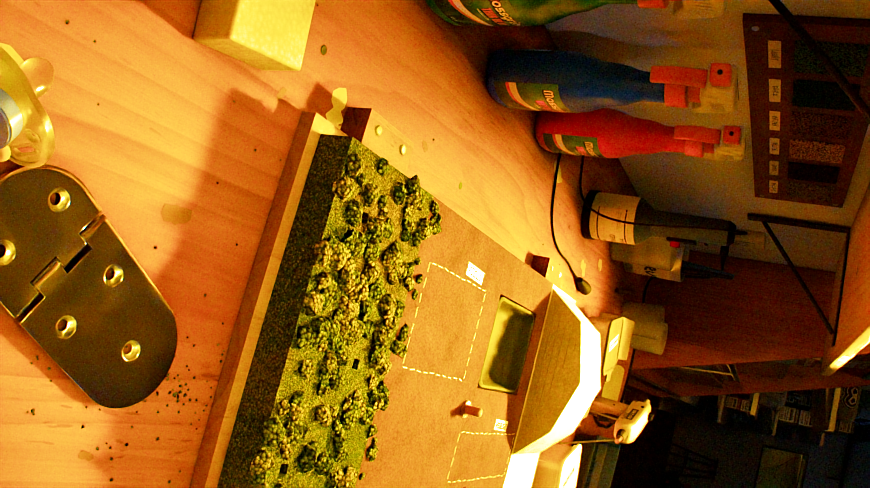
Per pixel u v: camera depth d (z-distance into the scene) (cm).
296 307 37.8
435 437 54.6
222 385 37.2
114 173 29.9
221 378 37.4
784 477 855.9
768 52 63.7
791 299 138.3
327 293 38.9
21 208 25.2
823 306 134.8
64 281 27.5
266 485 36.2
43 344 26.9
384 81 48.0
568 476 87.7
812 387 229.2
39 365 27.5
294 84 39.9
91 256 28.6
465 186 61.2
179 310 34.4
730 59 69.1
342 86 43.9
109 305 29.9
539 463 86.5
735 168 97.9
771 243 129.6
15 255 25.3
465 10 50.2
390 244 44.8
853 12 54.6
